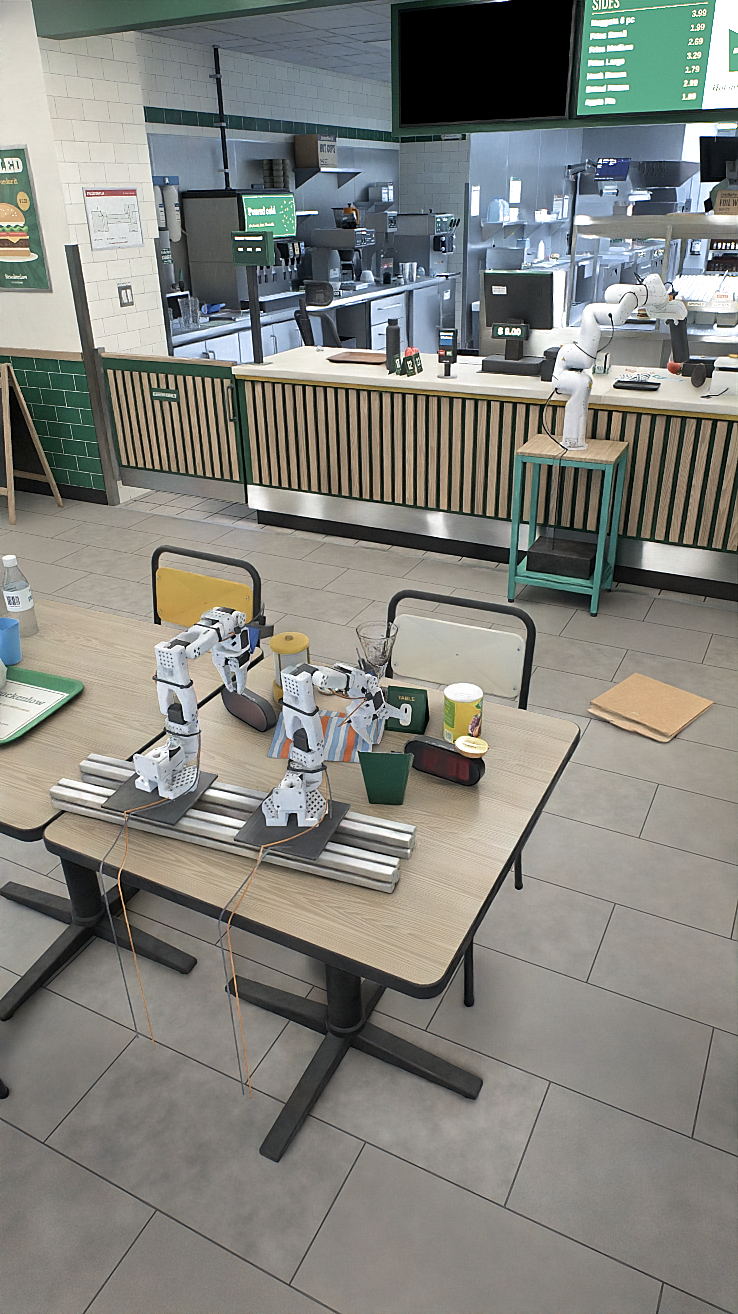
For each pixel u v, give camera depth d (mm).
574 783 2835
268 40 6376
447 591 4209
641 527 4048
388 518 4645
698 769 2890
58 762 1686
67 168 4621
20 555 4743
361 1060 1944
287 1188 1694
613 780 2845
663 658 3573
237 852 1437
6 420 4980
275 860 1413
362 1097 1863
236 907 1305
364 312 8013
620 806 2725
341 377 4360
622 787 2811
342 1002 1880
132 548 4804
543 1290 1526
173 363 4835
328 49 6835
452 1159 1739
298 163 7781
